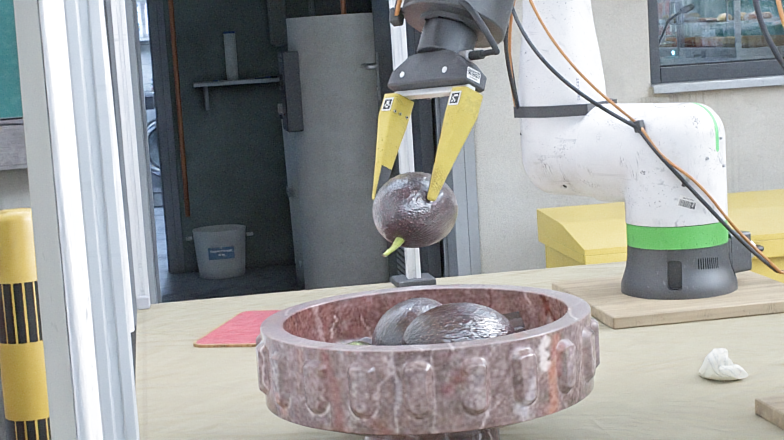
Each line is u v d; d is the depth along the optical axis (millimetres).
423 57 1344
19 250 2357
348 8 6236
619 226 4014
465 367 1171
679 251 1899
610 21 4445
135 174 2163
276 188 7564
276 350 1249
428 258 4666
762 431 1339
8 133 3981
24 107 876
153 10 7356
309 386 1208
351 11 6239
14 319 2369
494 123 4427
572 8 2005
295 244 6891
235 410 1537
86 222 802
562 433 1373
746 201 4242
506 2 1340
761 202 4211
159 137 7489
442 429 1180
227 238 7248
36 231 884
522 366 1187
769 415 1363
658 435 1347
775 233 3914
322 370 1200
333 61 5663
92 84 799
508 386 1190
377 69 5408
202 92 7450
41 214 874
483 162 4436
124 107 2149
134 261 2177
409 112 1374
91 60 797
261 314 2046
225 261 7267
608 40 4451
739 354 1645
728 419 1385
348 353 1188
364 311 1437
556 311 1357
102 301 809
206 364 1767
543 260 4500
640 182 1912
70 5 788
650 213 1907
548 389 1213
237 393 1611
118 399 821
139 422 1513
